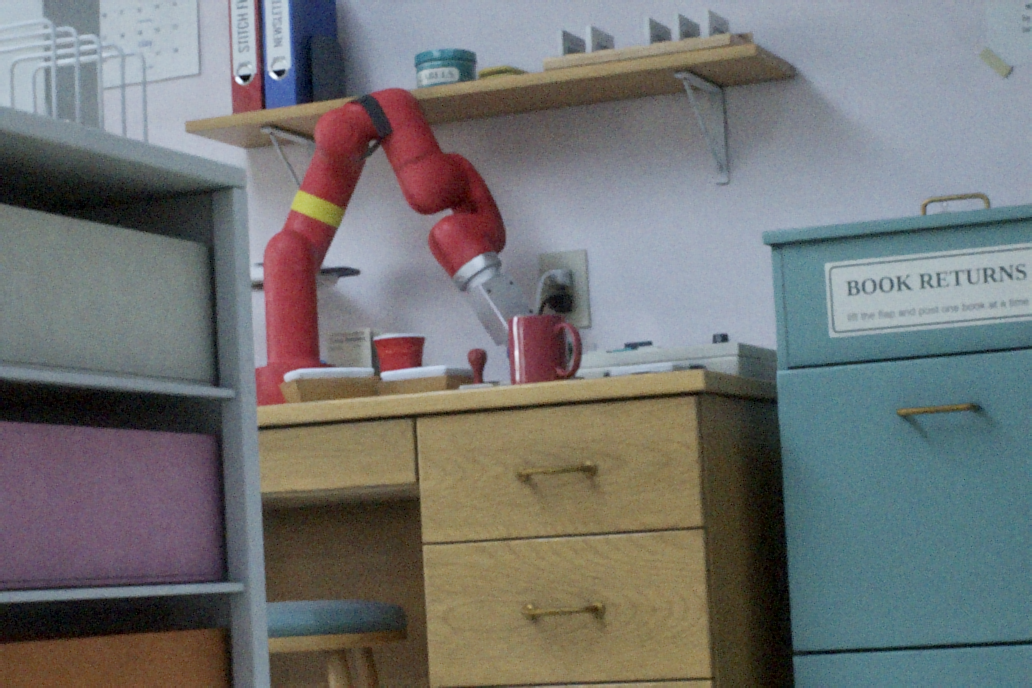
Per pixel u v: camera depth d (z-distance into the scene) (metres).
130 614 1.752
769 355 3.667
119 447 1.606
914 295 3.304
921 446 3.268
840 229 3.337
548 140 3.988
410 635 3.989
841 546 3.302
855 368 3.309
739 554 3.365
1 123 1.468
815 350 3.353
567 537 3.316
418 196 3.767
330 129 3.768
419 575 3.989
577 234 3.959
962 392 3.251
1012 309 3.251
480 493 3.367
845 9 3.809
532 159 3.997
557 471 3.285
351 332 3.871
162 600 1.743
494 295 3.747
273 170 4.180
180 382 1.684
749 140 3.857
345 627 3.564
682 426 3.261
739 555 3.365
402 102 3.779
